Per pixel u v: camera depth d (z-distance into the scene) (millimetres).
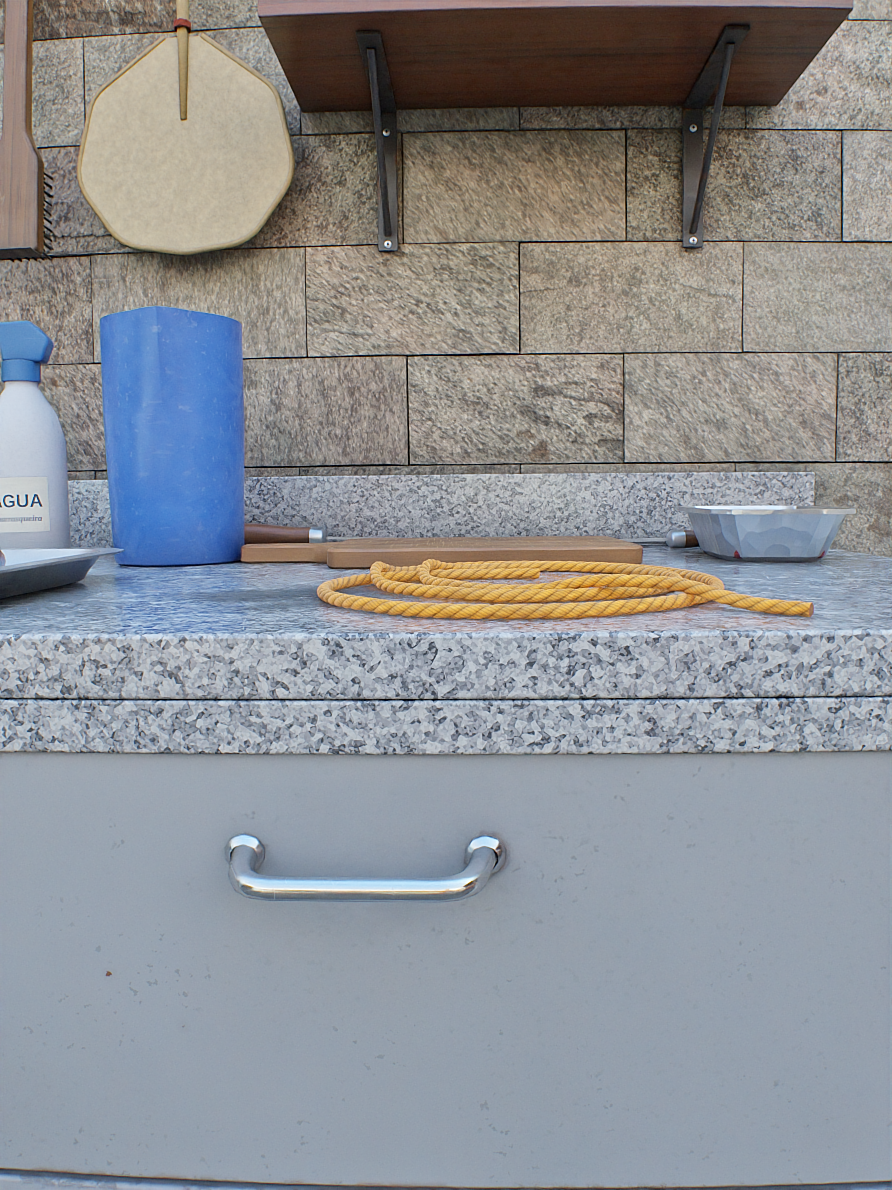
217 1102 405
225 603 482
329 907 392
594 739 376
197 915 395
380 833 387
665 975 391
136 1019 402
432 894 347
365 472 967
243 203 897
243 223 899
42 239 890
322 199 936
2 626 404
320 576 633
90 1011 402
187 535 731
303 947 395
